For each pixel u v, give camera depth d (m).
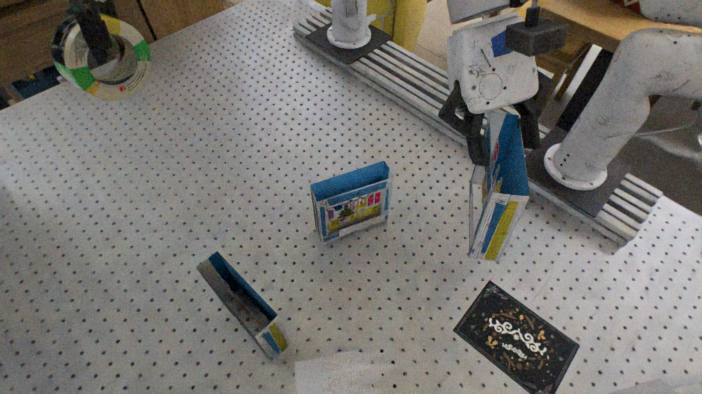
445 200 0.832
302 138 0.934
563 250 0.765
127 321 0.675
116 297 0.700
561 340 0.664
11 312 0.682
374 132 0.948
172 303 0.695
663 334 0.672
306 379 0.621
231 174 0.867
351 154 0.905
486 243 0.523
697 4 0.564
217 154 0.901
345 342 0.659
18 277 0.720
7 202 0.817
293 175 0.867
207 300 0.699
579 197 0.783
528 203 0.830
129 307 0.690
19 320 0.674
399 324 0.677
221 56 1.119
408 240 0.774
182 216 0.802
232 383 0.620
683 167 1.876
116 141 0.922
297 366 0.632
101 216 0.800
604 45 1.226
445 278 0.728
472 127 0.472
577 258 0.755
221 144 0.920
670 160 1.901
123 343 0.654
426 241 0.773
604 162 0.746
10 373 0.625
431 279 0.727
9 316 0.678
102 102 1.000
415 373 0.631
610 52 1.298
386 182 0.679
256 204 0.821
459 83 0.469
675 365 0.643
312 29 1.133
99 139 0.925
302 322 0.677
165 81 1.053
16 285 0.711
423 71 1.028
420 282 0.723
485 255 0.545
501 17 0.428
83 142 0.919
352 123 0.965
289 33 1.190
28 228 0.781
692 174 1.850
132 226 0.787
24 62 1.216
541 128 0.905
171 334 0.663
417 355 0.648
